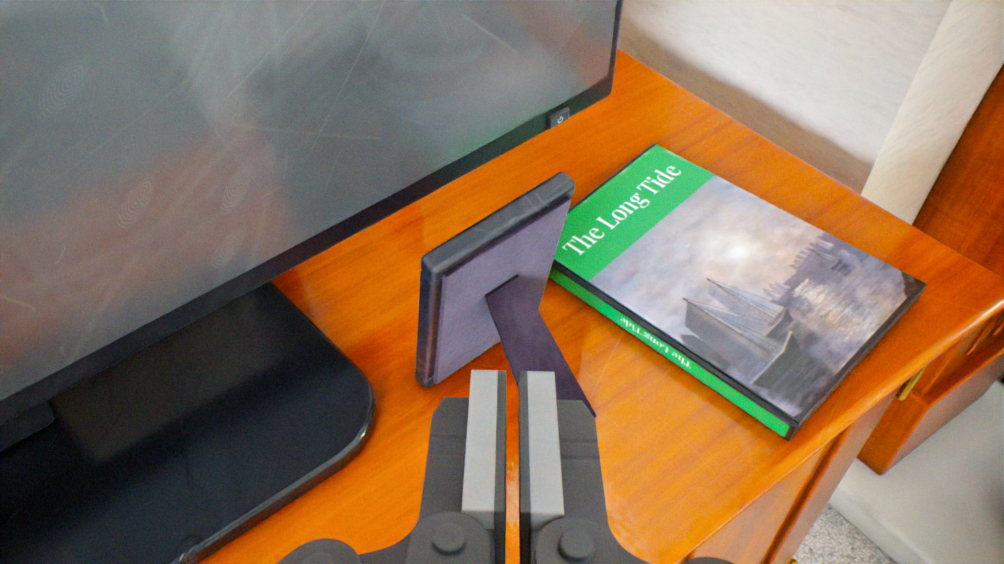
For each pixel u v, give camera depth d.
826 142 0.654
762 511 0.564
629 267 0.517
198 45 0.353
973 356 0.883
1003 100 0.657
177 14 0.339
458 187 0.598
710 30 0.697
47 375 0.414
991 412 1.011
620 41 0.796
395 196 0.484
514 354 0.439
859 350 0.466
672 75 0.759
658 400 0.471
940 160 0.710
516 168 0.606
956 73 0.608
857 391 0.465
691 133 0.615
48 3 0.308
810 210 0.556
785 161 0.588
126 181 0.372
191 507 0.435
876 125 0.611
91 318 0.408
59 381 0.422
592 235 0.538
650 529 0.423
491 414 0.147
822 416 0.457
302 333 0.504
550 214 0.408
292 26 0.374
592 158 0.606
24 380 0.408
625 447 0.453
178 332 0.512
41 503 0.444
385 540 0.429
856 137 0.630
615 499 0.434
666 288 0.504
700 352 0.473
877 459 0.953
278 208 0.435
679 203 0.550
